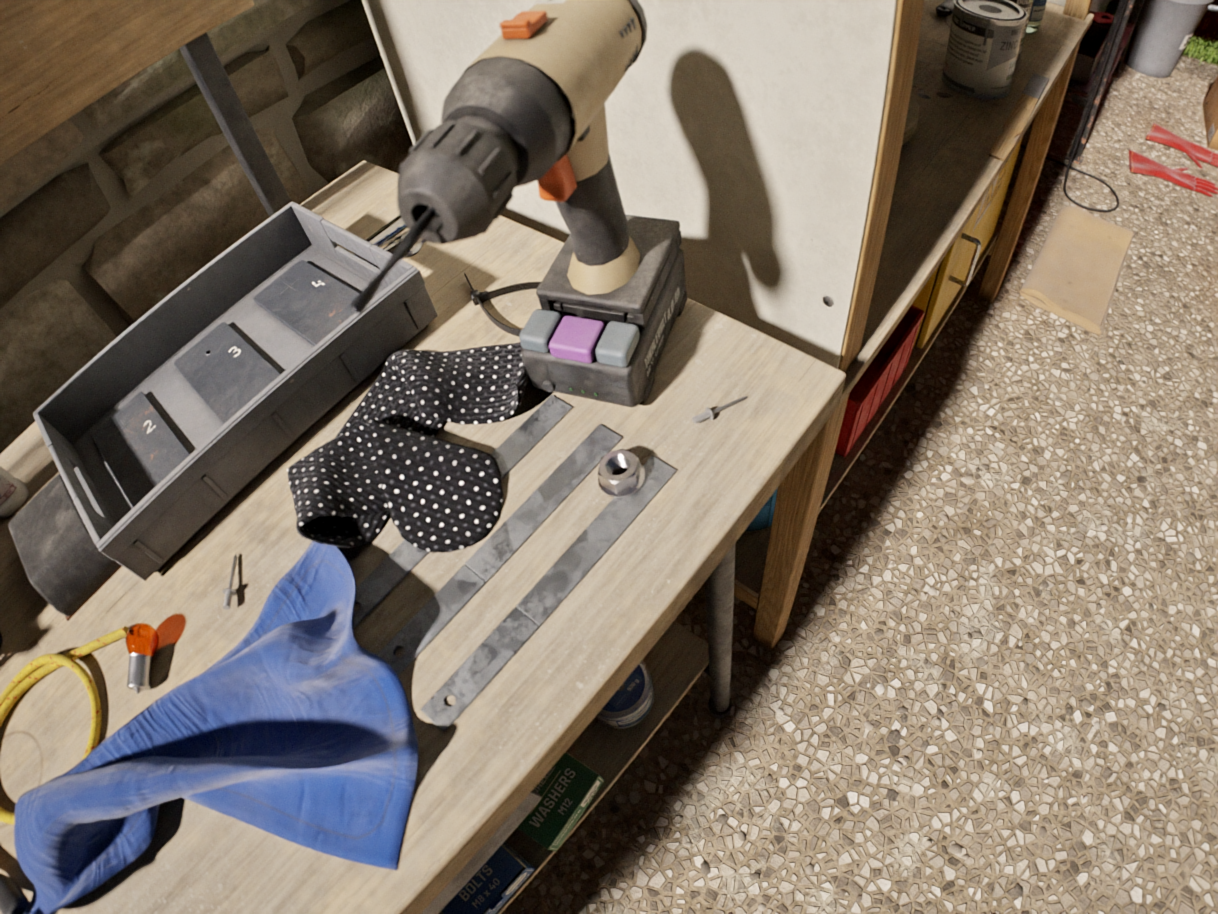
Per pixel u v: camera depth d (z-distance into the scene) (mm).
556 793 828
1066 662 1079
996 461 1345
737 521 410
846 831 989
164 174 635
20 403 599
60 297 594
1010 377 1465
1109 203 1791
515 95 262
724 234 541
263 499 462
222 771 299
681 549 398
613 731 920
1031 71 880
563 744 358
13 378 582
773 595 1006
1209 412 1321
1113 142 1984
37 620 423
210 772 298
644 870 1000
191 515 433
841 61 364
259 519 452
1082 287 1582
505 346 511
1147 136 1965
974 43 782
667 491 423
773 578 962
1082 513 1242
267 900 303
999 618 1152
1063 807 935
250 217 724
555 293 435
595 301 427
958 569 1223
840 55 361
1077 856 884
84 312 627
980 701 1072
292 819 328
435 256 597
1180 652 1037
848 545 1289
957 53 815
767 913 932
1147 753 951
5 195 500
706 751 1103
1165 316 1506
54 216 550
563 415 467
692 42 423
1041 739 1011
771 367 470
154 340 536
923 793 1001
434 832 320
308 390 468
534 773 345
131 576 437
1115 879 849
